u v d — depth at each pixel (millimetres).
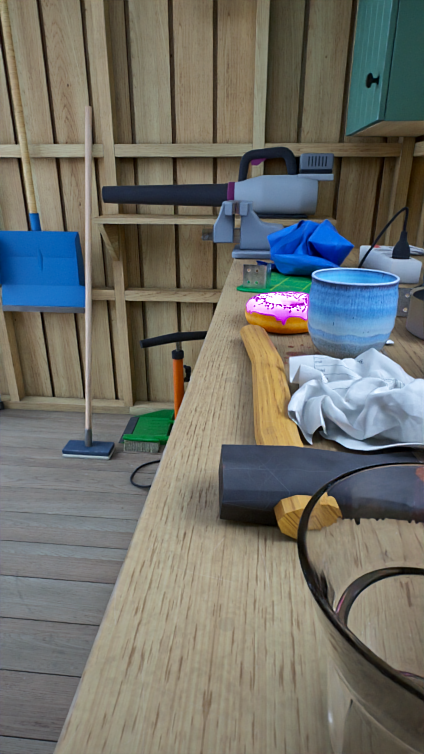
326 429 354
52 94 1857
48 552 1462
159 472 309
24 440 2084
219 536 254
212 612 210
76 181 1976
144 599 216
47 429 2175
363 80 1451
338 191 1904
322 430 361
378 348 468
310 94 1773
